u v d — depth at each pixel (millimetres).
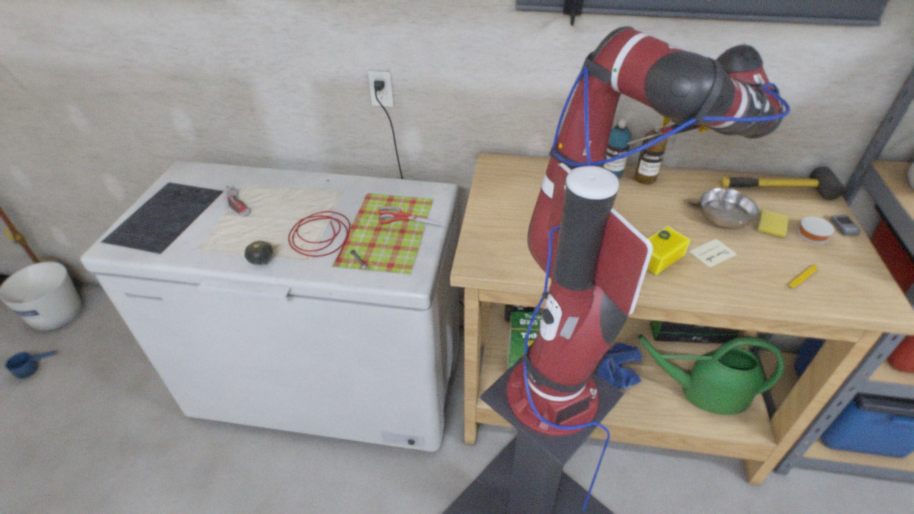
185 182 1742
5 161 2135
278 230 1559
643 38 903
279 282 1417
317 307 1466
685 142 1641
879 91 1458
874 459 1796
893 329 1241
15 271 2617
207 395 1884
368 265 1448
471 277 1343
